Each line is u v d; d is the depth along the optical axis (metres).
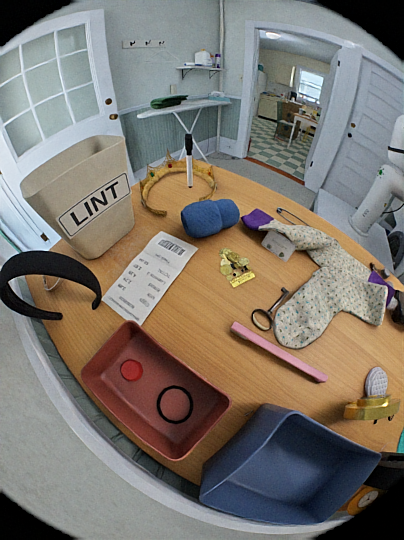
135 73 0.861
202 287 0.264
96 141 0.236
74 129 0.827
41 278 0.276
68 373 0.220
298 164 2.328
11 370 0.111
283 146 2.750
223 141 2.259
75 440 0.107
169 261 0.287
